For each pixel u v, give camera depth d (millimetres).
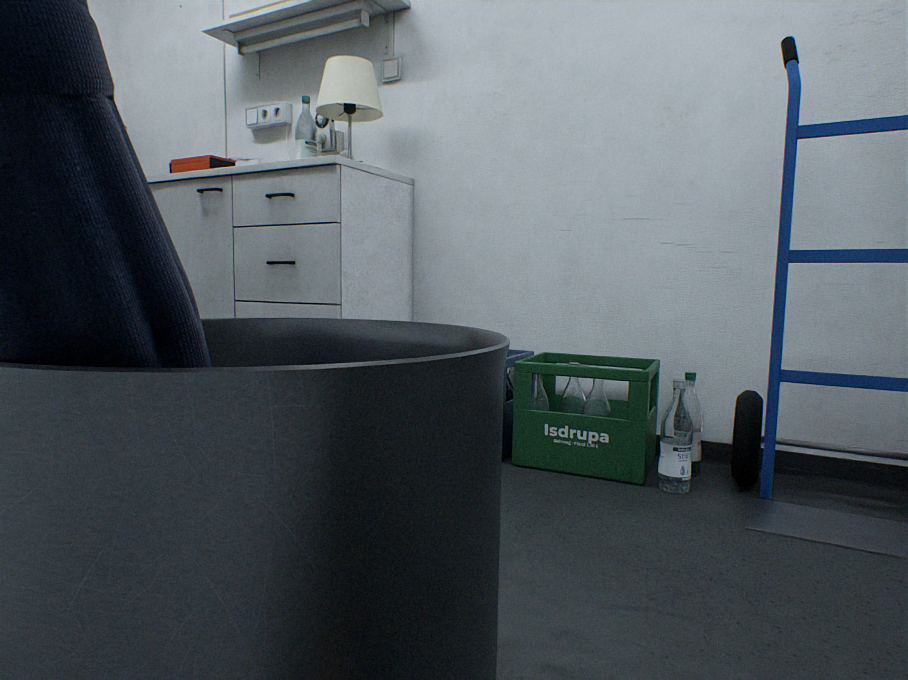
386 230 2006
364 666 149
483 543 185
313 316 1850
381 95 2181
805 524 1285
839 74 1519
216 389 128
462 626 175
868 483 1555
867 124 1268
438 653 166
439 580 164
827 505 1414
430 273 2144
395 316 2087
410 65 2113
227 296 2026
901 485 1523
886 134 1483
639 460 1526
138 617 132
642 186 1771
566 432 1602
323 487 139
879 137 1491
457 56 2024
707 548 1171
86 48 135
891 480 1532
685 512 1356
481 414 177
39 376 127
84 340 136
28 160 126
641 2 1731
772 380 1386
